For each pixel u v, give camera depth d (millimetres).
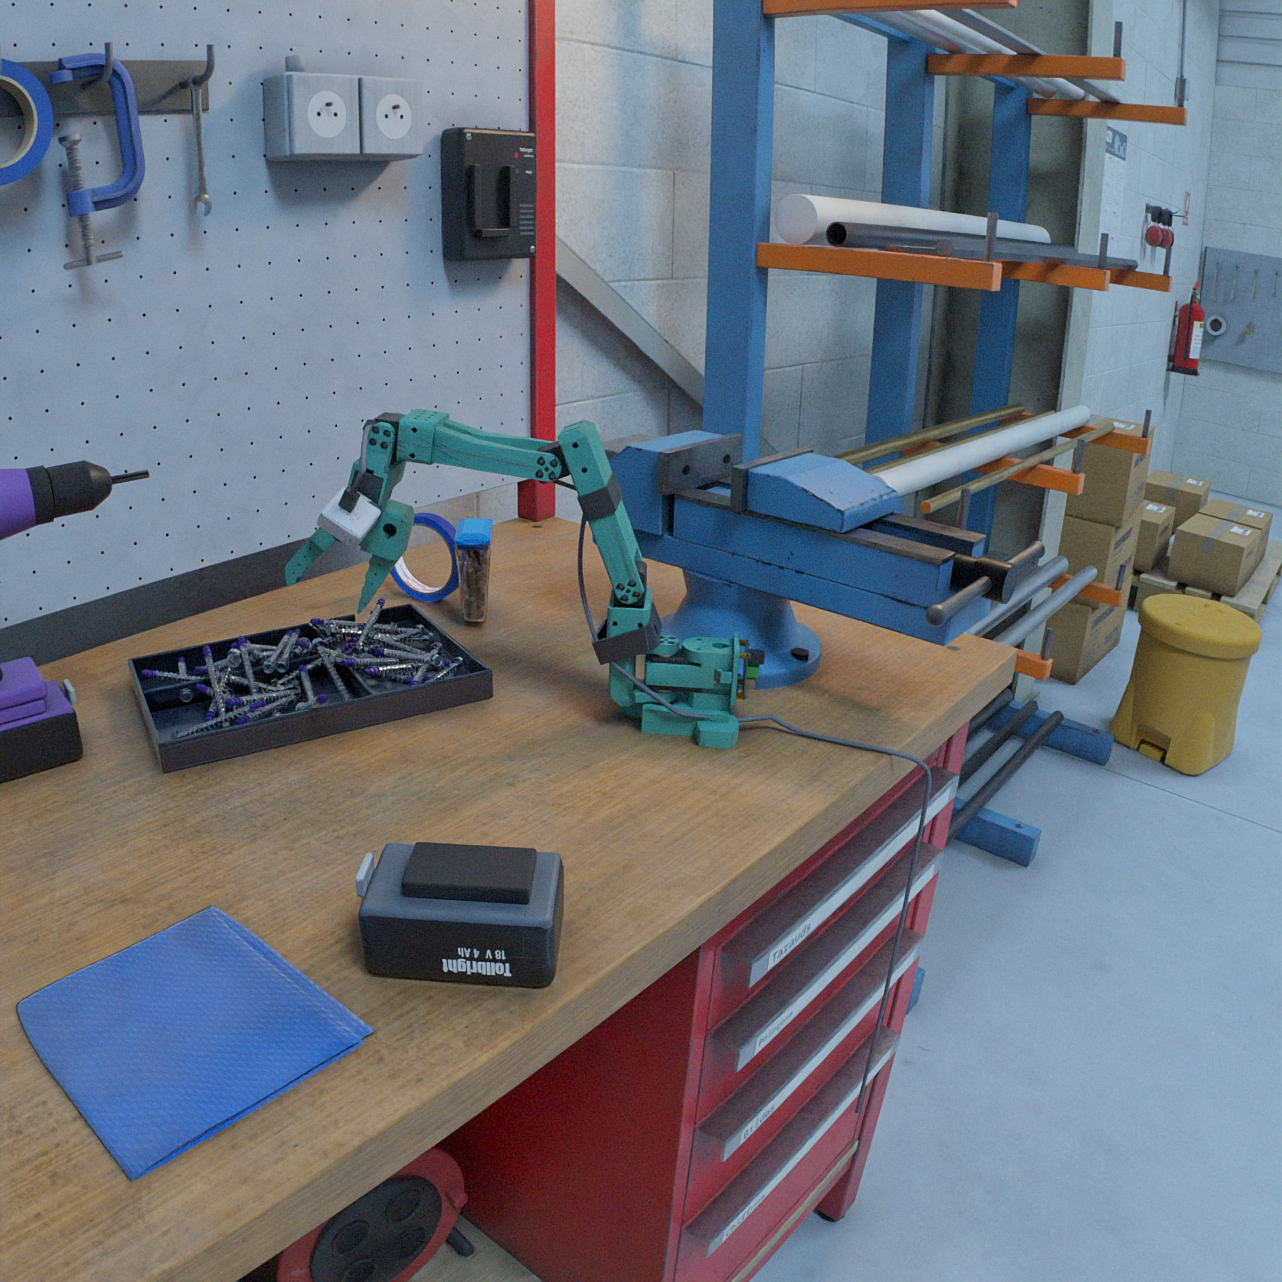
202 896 677
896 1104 1622
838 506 855
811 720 909
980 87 2437
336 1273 997
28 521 764
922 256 1387
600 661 863
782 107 1946
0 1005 569
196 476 1066
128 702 944
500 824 761
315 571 1476
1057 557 2562
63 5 795
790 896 855
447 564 1294
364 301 1152
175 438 1034
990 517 2688
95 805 778
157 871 701
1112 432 2362
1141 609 2633
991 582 810
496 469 809
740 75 1473
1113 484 2851
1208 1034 1700
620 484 1008
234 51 933
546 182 1279
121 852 721
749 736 883
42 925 641
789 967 910
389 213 1137
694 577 981
